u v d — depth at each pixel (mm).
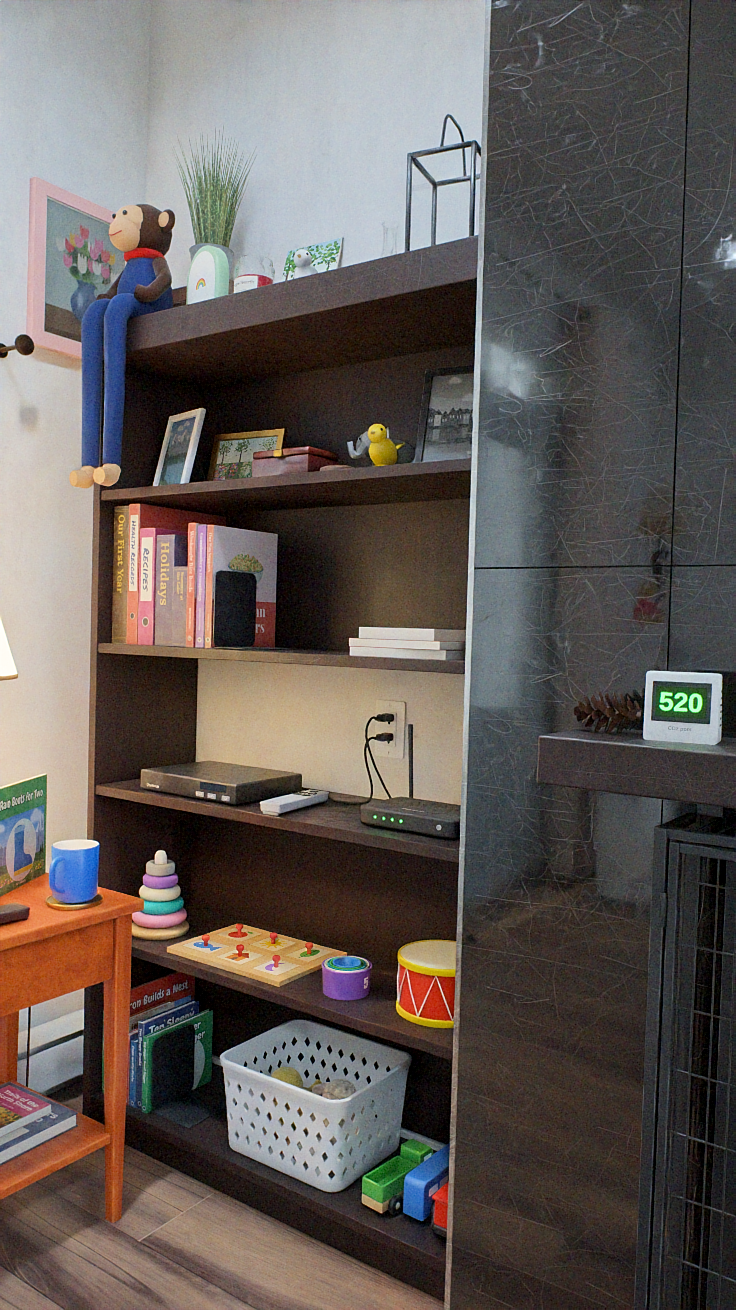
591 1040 1321
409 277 1563
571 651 1332
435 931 1899
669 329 1249
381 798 1983
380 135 1968
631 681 1284
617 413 1291
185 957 1934
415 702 1933
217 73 2231
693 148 1229
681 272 1241
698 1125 1237
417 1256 1591
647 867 1273
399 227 1944
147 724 2162
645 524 1271
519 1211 1386
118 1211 1784
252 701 2185
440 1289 1594
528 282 1364
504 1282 1401
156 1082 2017
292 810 1831
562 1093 1346
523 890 1378
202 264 1917
